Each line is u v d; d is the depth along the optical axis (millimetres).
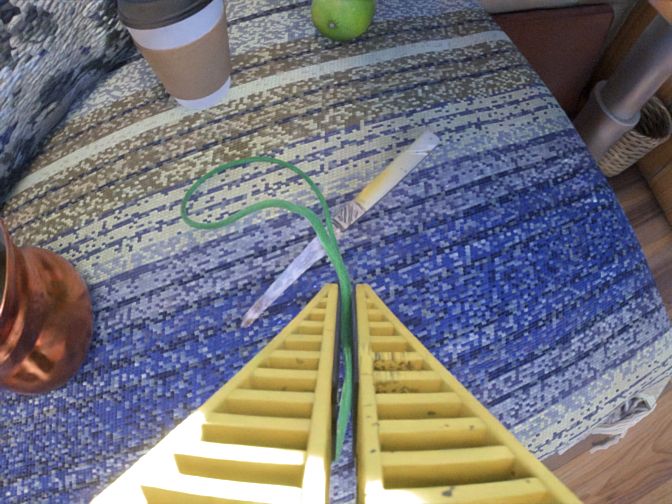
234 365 239
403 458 60
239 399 76
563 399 242
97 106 303
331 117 295
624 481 640
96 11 249
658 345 250
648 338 252
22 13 195
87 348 221
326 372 85
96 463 220
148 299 251
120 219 268
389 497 52
